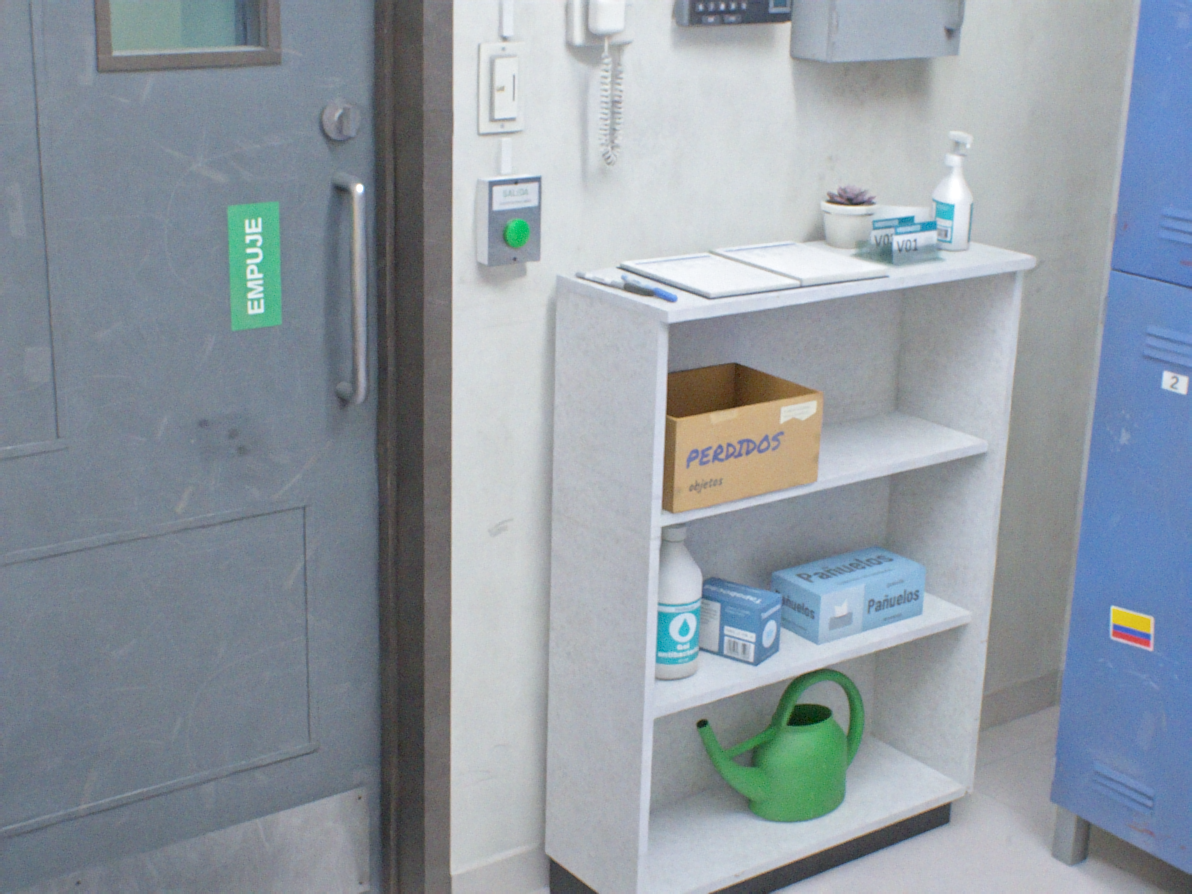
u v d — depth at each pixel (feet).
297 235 7.771
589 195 8.249
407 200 7.807
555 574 8.563
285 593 8.200
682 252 8.655
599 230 8.333
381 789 8.808
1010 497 10.578
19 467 7.311
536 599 8.682
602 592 8.271
